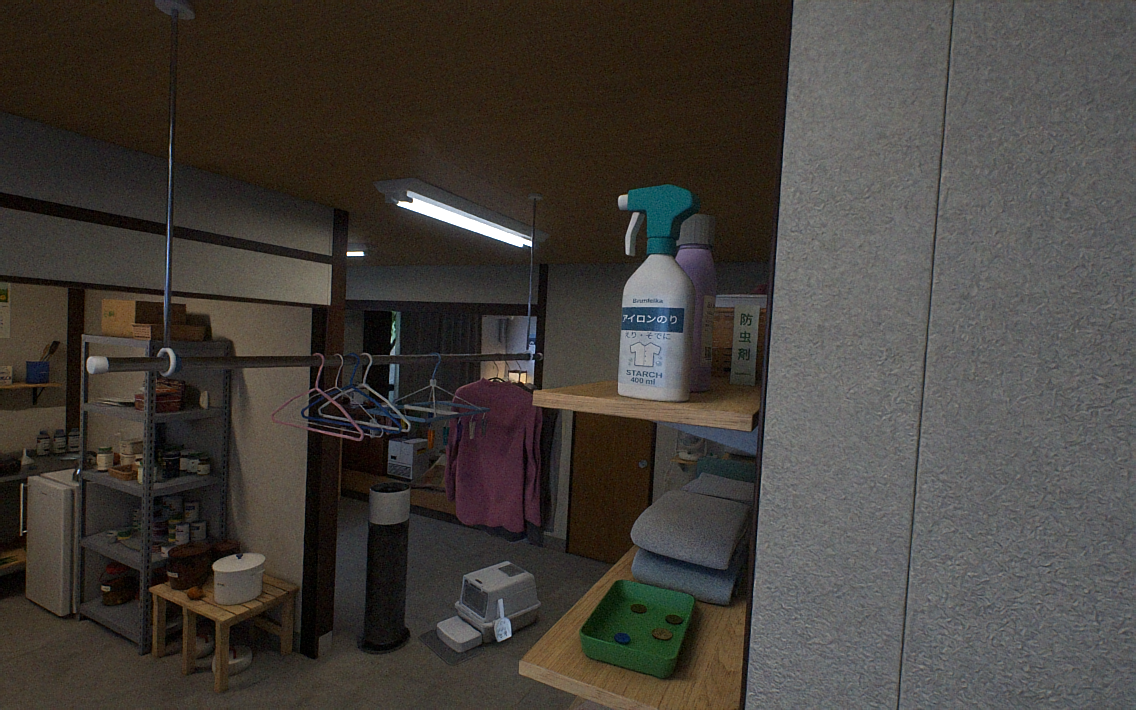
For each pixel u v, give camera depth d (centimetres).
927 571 43.1
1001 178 40.8
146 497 301.5
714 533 81.6
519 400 224.6
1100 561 38.6
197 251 238.9
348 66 136.0
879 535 44.6
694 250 72.6
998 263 40.9
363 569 428.3
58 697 268.7
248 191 257.8
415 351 739.0
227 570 287.5
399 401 619.1
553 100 149.1
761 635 48.7
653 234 59.7
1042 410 39.9
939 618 42.8
